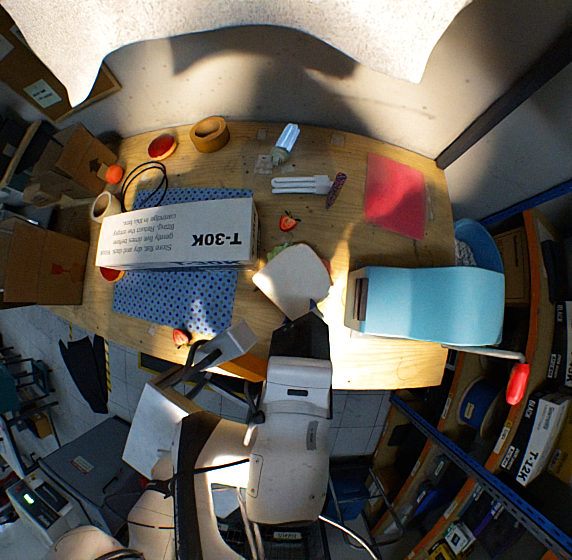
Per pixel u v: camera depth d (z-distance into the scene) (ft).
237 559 0.172
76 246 1.198
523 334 1.558
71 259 1.157
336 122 1.408
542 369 0.943
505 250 1.727
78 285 1.272
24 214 2.420
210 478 0.497
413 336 0.852
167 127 1.507
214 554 0.170
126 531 1.224
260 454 0.487
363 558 1.402
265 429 0.567
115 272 1.219
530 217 1.137
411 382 1.290
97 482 1.495
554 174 0.616
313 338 0.821
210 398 4.041
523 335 1.557
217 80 1.002
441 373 1.292
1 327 4.019
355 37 0.183
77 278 1.251
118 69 0.615
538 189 0.916
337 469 3.369
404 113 1.078
